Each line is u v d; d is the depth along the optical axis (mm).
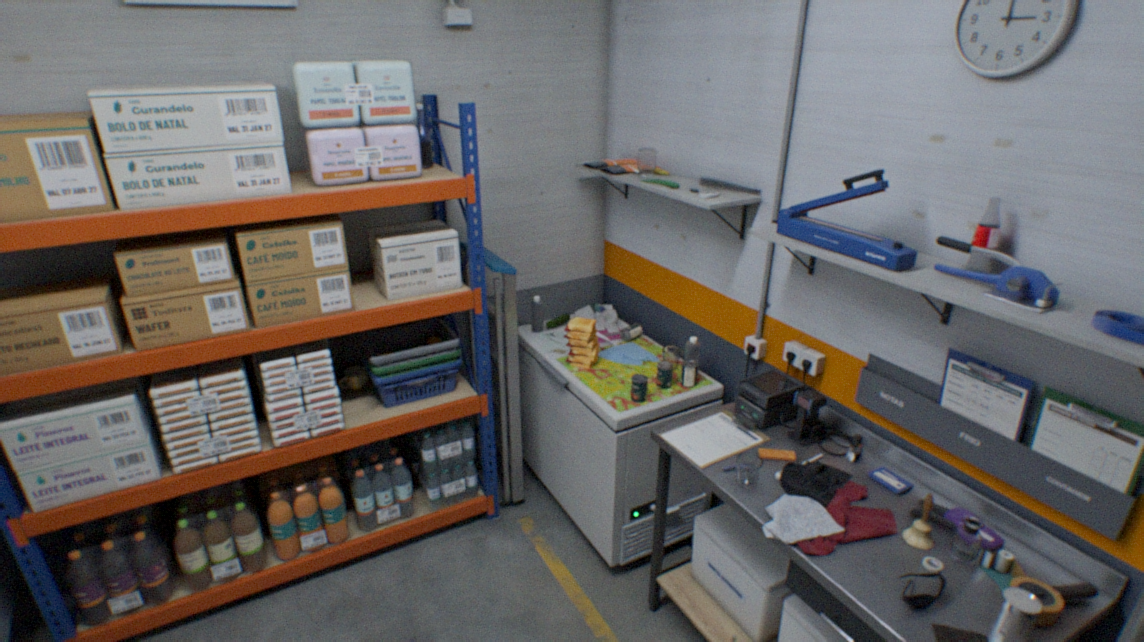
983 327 1767
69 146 1890
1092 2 1414
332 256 2358
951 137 1742
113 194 2053
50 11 2089
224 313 2240
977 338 1788
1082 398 1586
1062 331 1369
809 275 2275
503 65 2874
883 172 1747
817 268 2237
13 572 2501
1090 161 1475
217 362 2412
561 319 3256
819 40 2049
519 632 2557
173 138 2009
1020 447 1718
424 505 3057
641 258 3206
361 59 2586
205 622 2610
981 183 1697
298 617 2630
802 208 1989
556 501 3287
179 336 2198
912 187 1869
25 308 1969
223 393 2340
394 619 2618
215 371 2346
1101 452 1543
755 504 1926
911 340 1970
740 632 2319
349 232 2814
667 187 2566
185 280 2166
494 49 2829
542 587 2768
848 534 1790
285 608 2672
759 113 2332
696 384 2702
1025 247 1633
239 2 2286
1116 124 1419
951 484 1927
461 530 3095
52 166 1888
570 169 3232
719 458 2135
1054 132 1527
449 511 3018
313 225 2285
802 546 1747
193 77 2338
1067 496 1638
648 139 2959
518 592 2743
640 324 3337
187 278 2167
